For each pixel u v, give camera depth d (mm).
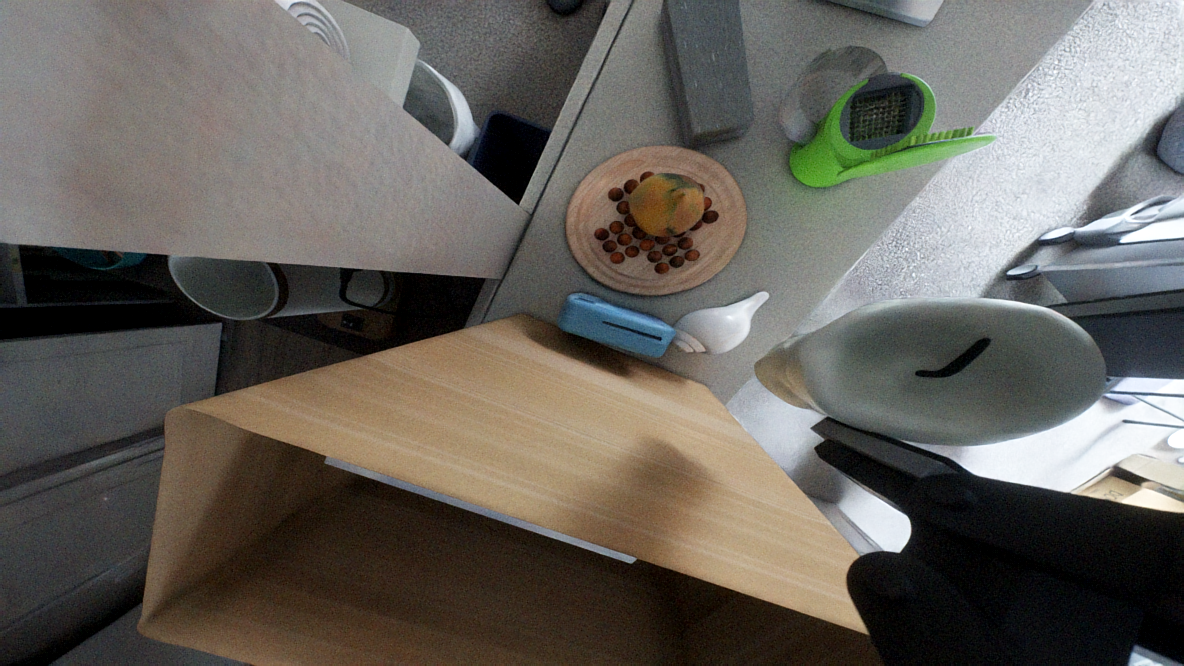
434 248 227
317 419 102
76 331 1223
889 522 1664
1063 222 1098
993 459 1481
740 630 189
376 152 144
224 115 94
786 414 1449
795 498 192
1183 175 1029
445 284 514
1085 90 962
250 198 111
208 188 99
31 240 76
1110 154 1019
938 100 301
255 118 100
